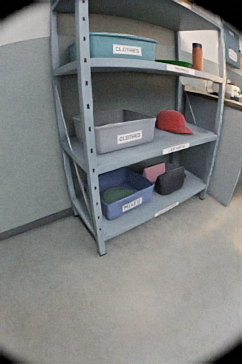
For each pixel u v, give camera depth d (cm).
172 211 120.0
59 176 103.2
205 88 127.0
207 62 115.1
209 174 115.3
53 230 109.1
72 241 101.9
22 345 47.4
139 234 105.1
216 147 104.3
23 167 88.7
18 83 65.9
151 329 57.8
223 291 66.9
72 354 47.9
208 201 126.3
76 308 67.7
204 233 101.2
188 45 97.8
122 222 94.7
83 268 86.7
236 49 110.7
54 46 61.6
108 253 94.7
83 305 69.2
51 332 56.1
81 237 104.5
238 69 142.3
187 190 115.6
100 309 67.7
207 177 117.5
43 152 91.1
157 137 90.4
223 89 81.6
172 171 109.9
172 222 111.5
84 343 53.0
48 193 104.6
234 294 63.6
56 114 82.6
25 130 80.0
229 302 60.8
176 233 103.6
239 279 70.0
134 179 116.3
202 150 126.0
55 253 94.4
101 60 45.7
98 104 93.5
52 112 82.9
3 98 65.7
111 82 90.0
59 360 44.5
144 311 65.8
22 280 77.9
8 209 94.4
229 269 76.9
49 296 72.0
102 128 66.7
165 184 107.6
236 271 74.6
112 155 72.8
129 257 91.9
